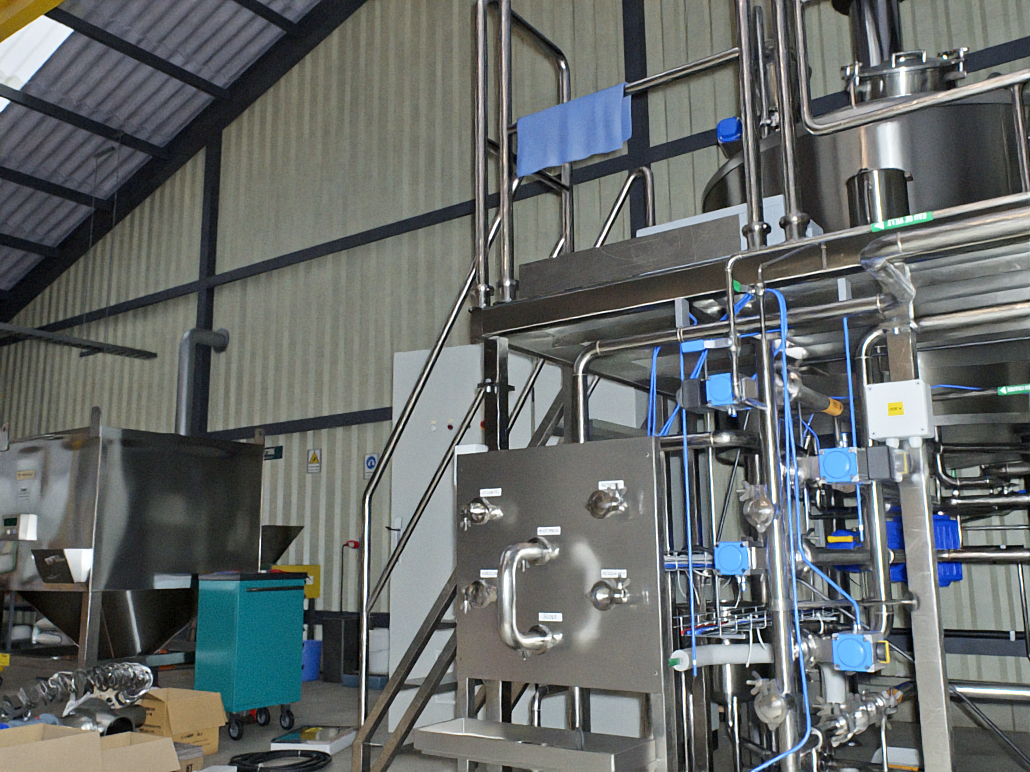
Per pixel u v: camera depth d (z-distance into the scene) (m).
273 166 9.725
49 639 9.198
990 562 5.299
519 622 2.085
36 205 11.056
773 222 2.220
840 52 6.273
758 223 2.111
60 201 11.100
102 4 8.794
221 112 10.217
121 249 11.245
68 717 3.993
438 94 8.472
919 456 1.866
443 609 3.291
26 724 3.764
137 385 10.683
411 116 8.670
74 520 4.985
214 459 5.528
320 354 8.870
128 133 10.367
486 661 2.123
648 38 7.188
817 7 6.440
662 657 1.877
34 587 5.125
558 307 2.410
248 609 5.123
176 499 5.287
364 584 3.521
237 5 9.166
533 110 7.812
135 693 4.185
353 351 8.611
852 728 1.972
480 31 2.731
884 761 2.255
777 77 2.153
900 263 1.943
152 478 5.175
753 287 2.119
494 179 7.955
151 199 11.014
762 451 1.843
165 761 3.631
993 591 5.268
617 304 2.306
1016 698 2.416
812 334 2.892
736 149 4.930
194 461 5.412
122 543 4.981
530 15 7.987
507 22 2.682
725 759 4.413
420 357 4.933
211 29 9.364
